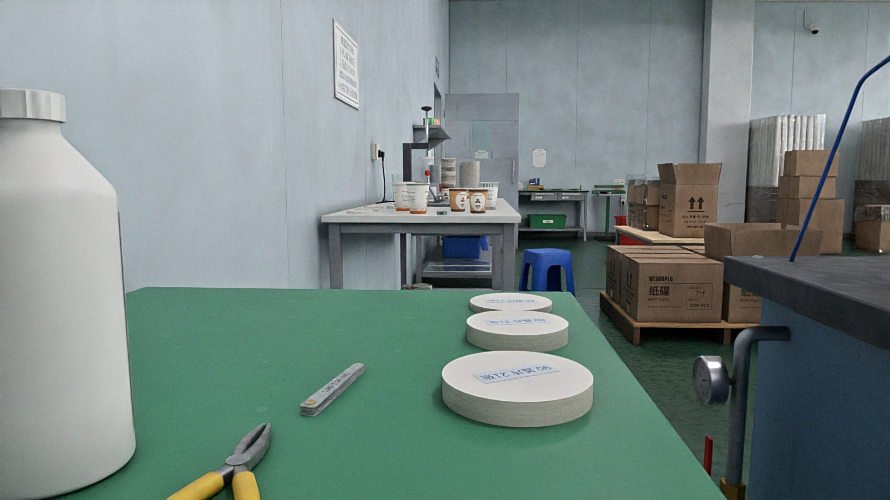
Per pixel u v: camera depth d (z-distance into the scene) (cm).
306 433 39.4
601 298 427.2
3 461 29.8
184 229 111.9
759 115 907.8
